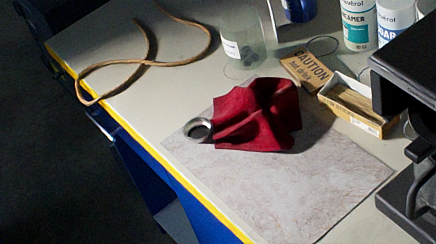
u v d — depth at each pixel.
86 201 2.343
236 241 1.271
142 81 1.378
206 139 1.241
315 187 1.135
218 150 1.219
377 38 1.357
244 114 1.231
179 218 2.099
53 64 2.631
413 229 1.014
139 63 1.420
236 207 1.126
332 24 1.429
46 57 2.674
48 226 2.285
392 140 1.188
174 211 2.120
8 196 2.403
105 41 1.490
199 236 1.557
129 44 1.470
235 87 1.289
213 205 1.140
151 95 1.345
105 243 2.208
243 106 1.223
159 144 1.249
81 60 1.455
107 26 1.529
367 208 1.095
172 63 1.390
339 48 1.373
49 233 2.263
